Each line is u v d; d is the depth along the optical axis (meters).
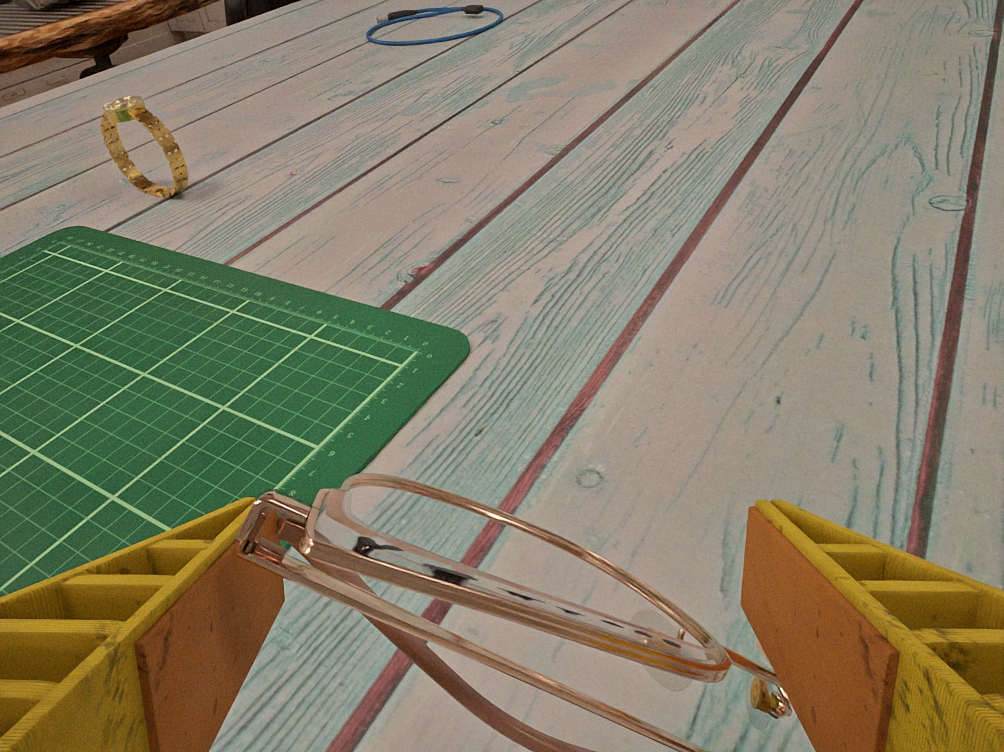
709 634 0.096
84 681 0.059
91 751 0.060
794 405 0.237
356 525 0.077
